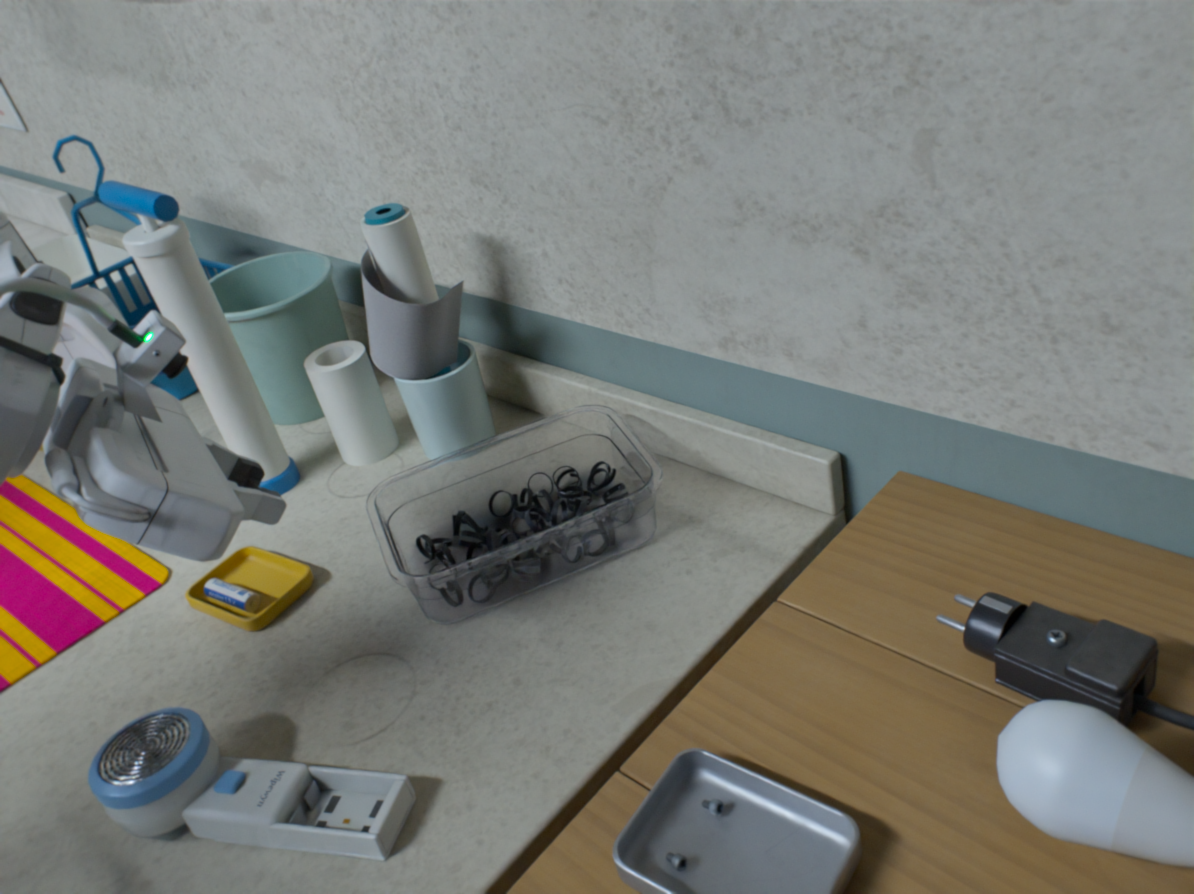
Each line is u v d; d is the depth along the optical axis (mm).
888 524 700
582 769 648
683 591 758
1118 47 519
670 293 812
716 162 715
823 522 790
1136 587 620
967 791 533
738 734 584
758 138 681
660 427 877
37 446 606
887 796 538
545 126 808
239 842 653
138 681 794
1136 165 541
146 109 1241
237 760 676
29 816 710
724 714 597
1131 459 629
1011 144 576
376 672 751
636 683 695
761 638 638
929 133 603
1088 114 543
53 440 668
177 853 661
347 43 921
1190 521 626
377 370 1125
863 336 709
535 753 665
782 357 769
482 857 613
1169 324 572
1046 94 551
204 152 1205
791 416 794
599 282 862
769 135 675
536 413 994
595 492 864
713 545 792
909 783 542
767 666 620
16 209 1657
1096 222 568
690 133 717
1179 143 524
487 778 657
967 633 583
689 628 727
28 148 1550
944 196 617
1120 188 552
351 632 791
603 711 682
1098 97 536
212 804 651
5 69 1447
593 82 752
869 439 754
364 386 943
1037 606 586
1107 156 548
